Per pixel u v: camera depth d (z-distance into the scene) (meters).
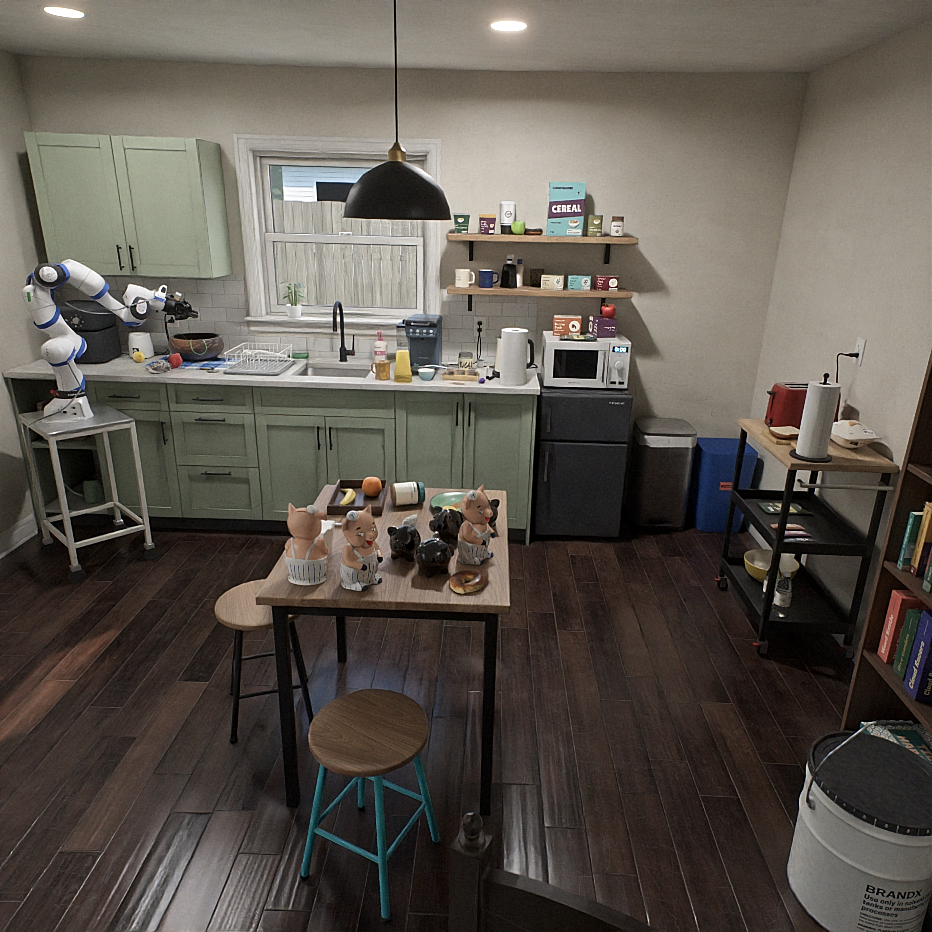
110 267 3.856
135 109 3.897
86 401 3.505
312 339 4.267
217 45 3.379
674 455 4.071
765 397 4.111
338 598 1.954
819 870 1.900
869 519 2.971
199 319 4.252
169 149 3.648
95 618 3.230
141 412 3.820
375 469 3.891
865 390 3.036
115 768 2.389
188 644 3.050
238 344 4.294
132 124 3.922
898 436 2.786
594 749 2.507
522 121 3.843
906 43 2.865
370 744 1.859
